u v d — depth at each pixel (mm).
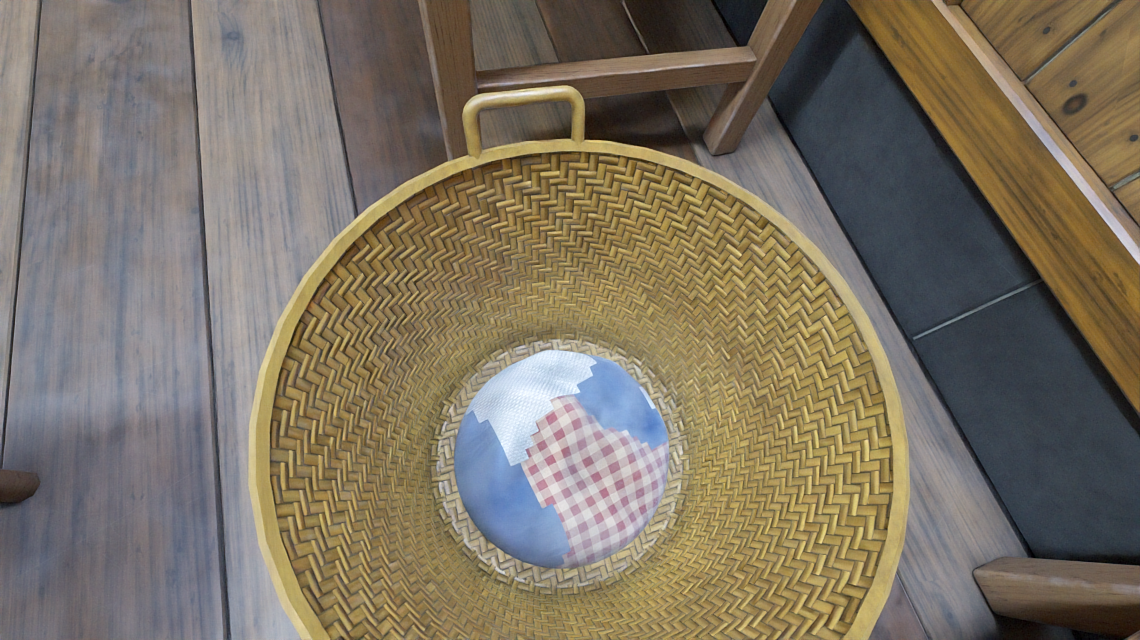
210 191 632
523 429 492
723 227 402
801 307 388
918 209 647
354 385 360
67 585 457
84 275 567
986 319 598
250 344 566
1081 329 489
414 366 456
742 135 763
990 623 576
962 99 543
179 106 673
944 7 541
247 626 466
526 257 467
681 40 891
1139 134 432
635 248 463
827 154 771
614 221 437
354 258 320
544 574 519
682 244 438
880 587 274
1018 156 505
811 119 785
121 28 708
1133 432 487
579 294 542
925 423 665
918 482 630
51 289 555
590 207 422
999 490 635
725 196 379
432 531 468
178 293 576
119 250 584
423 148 710
